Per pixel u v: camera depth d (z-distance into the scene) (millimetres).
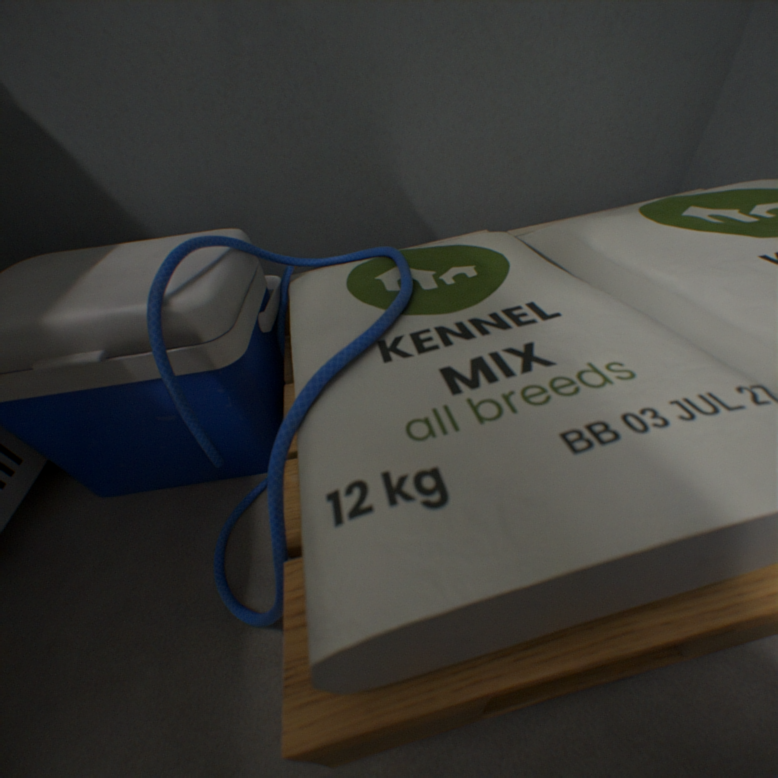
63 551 505
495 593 171
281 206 620
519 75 572
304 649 264
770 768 291
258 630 404
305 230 653
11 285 442
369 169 611
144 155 541
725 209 467
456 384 276
